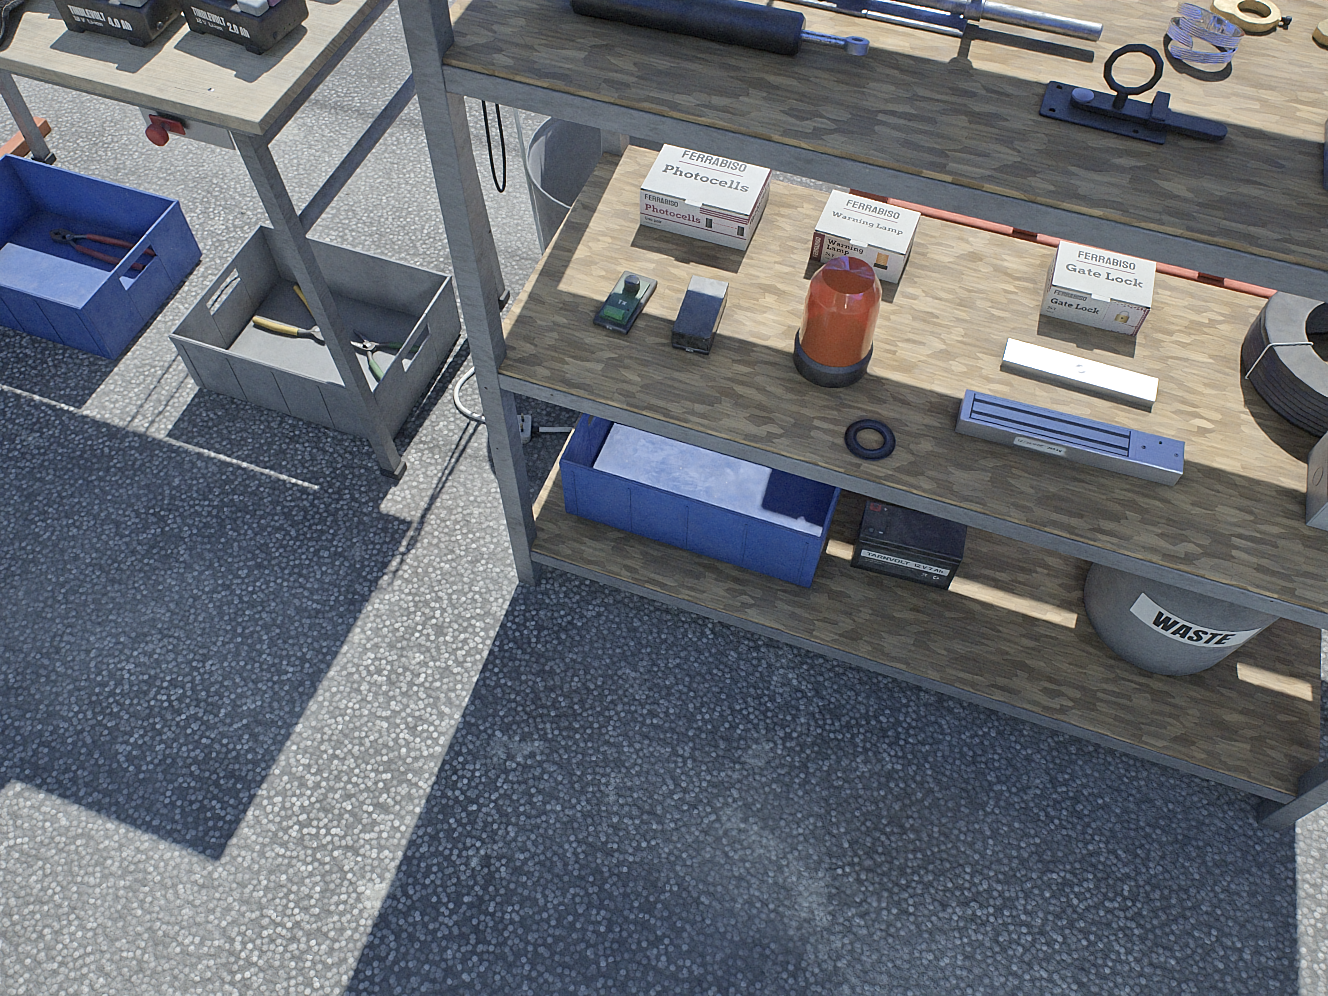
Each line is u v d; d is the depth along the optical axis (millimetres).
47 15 1282
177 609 1737
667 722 1635
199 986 1427
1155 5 1005
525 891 1496
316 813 1555
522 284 2144
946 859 1524
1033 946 1460
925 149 889
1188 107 921
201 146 2373
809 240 1438
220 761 1597
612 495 1602
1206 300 1380
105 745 1610
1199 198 857
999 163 880
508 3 1001
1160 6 1004
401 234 2222
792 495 1708
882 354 1327
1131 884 1506
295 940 1459
